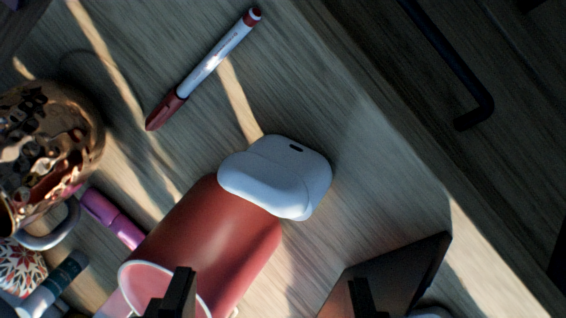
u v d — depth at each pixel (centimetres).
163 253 47.6
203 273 47.4
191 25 46.6
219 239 49.3
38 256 74.0
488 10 60.6
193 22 46.3
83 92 54.9
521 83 59.4
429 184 44.8
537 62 62.4
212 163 53.7
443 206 45.3
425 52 52.5
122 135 57.1
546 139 58.5
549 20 66.8
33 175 49.2
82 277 74.7
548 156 57.8
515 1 64.0
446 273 48.6
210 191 52.1
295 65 44.4
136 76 52.1
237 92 48.1
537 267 47.3
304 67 44.1
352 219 50.0
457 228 45.8
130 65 51.7
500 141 54.3
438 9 55.7
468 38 56.8
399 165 45.0
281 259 56.6
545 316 46.6
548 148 58.2
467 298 49.1
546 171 56.7
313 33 42.3
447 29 55.4
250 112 48.6
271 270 58.0
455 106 52.3
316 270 55.2
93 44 52.3
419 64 51.4
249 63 46.1
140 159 57.8
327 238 52.4
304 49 43.3
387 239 49.5
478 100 49.0
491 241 45.3
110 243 67.9
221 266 48.5
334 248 52.7
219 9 44.7
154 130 53.0
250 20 42.8
